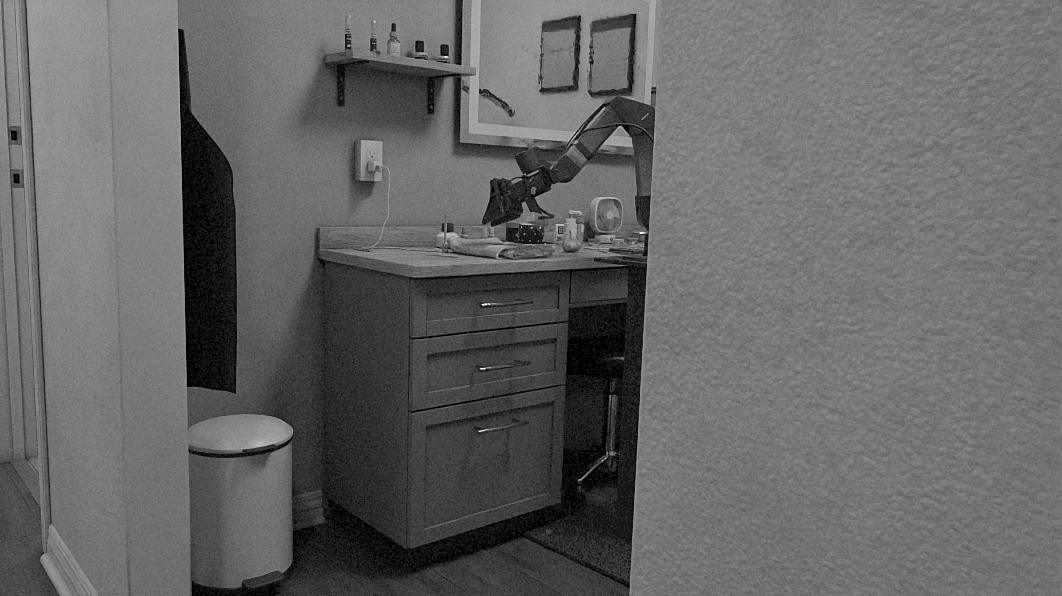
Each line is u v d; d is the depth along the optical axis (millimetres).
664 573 537
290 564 2069
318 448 2386
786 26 445
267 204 2193
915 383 404
